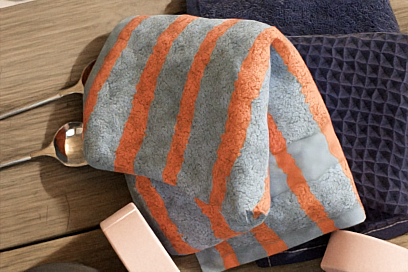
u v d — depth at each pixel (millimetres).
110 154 600
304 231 583
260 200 546
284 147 564
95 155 603
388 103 572
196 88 566
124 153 597
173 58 580
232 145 548
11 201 628
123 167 599
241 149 545
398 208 576
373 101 575
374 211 597
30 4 654
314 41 586
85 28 651
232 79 547
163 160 585
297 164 564
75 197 629
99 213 627
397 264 552
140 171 594
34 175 631
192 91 568
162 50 588
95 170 632
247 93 542
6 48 648
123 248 555
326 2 616
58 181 631
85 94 622
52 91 642
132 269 552
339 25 613
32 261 621
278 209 574
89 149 605
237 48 549
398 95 570
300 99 558
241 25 561
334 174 563
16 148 635
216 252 615
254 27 554
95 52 647
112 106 603
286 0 620
